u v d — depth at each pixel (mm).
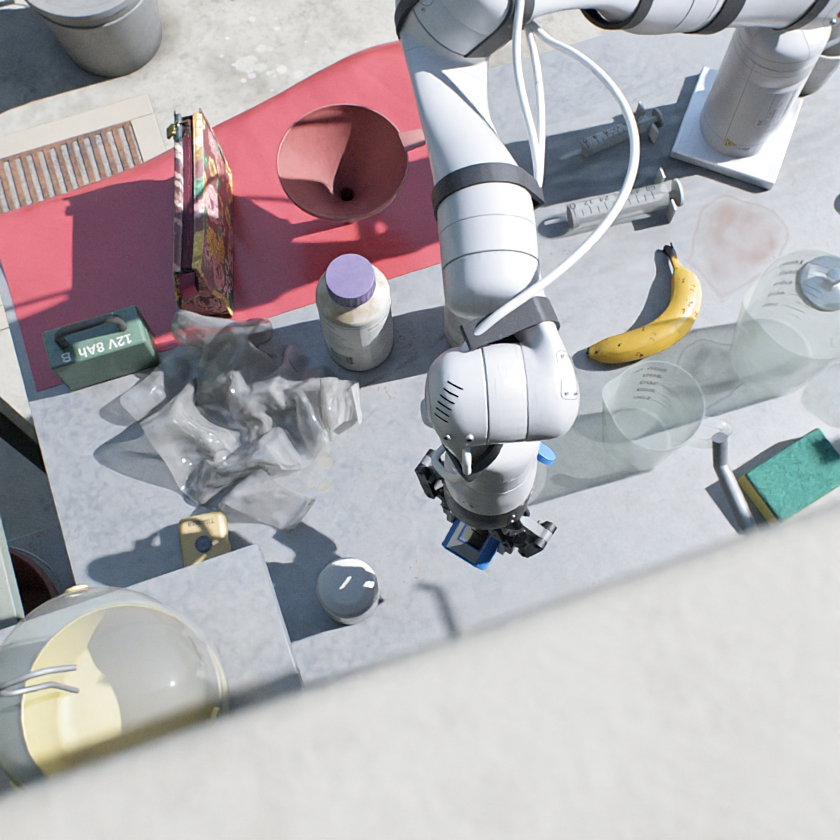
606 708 124
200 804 121
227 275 1288
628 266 1323
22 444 1567
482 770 122
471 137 829
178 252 1194
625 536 1227
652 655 126
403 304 1309
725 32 1420
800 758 122
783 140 1355
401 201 1348
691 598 128
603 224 782
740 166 1345
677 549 1222
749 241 1333
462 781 122
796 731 123
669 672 125
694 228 1338
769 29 1158
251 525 1231
